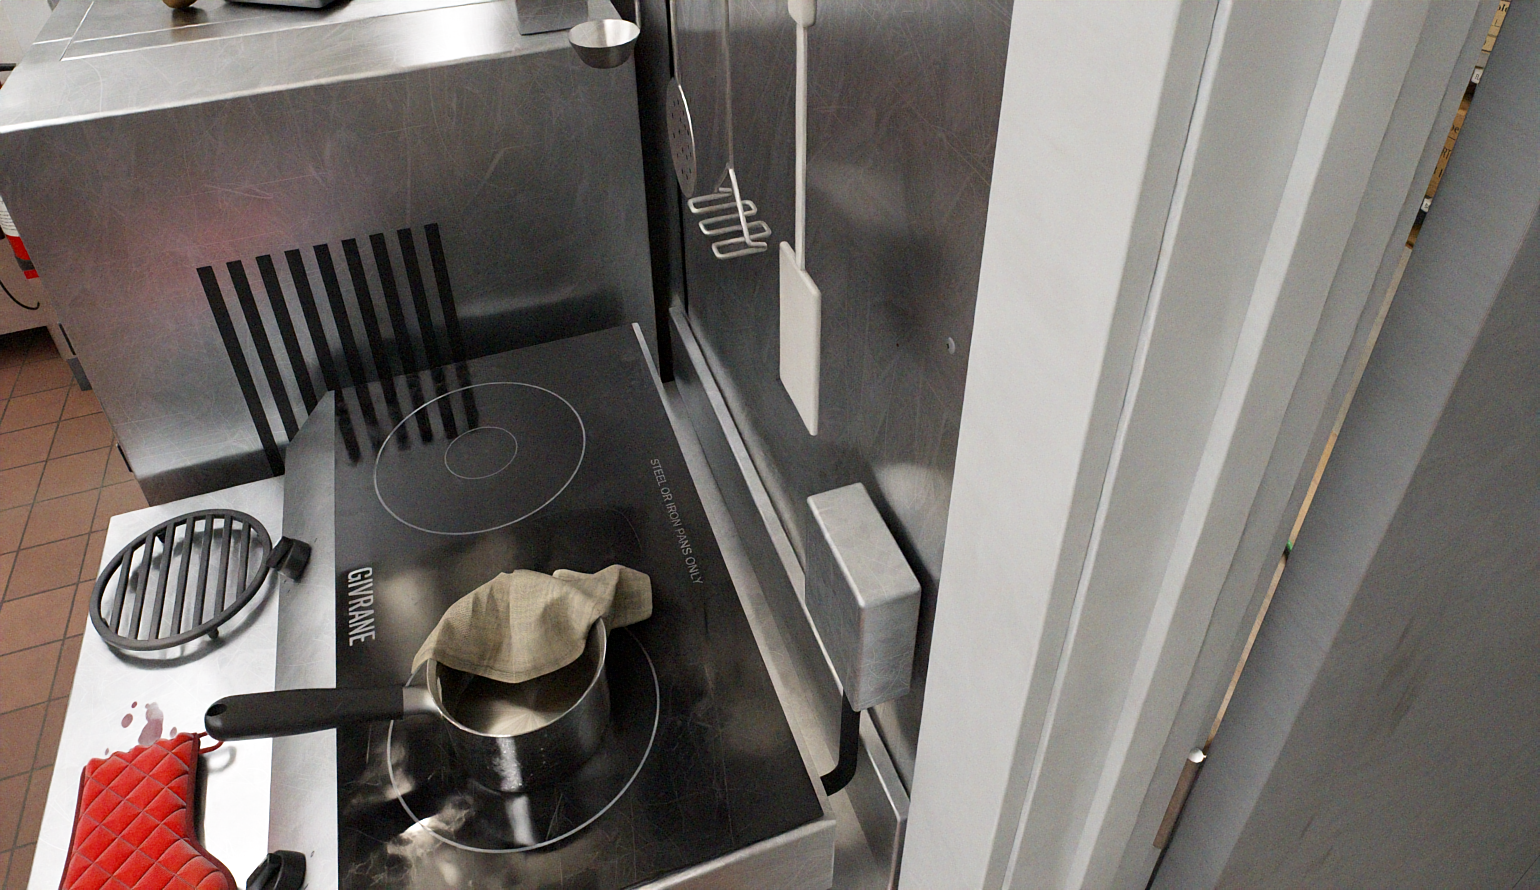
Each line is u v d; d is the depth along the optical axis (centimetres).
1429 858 77.2
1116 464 41.5
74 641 213.1
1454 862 80.9
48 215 95.1
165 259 101.3
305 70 99.5
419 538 93.6
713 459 114.0
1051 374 41.7
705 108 94.2
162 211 98.8
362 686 81.3
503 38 105.7
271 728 68.2
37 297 260.2
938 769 63.7
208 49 104.1
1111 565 45.4
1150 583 47.5
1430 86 36.0
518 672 78.6
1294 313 38.3
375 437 104.3
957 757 60.1
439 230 110.4
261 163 99.8
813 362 59.0
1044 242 40.3
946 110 49.2
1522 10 34.1
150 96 95.0
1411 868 76.8
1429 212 39.1
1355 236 39.1
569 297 120.9
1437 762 64.8
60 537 236.0
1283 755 54.0
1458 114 309.7
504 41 105.1
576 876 69.6
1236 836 58.5
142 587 100.8
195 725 90.9
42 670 207.5
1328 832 64.2
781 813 73.2
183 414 111.0
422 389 110.3
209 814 84.4
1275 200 36.3
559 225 115.3
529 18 105.5
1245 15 31.1
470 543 93.2
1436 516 45.2
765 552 97.9
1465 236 37.8
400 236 109.0
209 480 116.5
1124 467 41.7
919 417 59.9
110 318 102.5
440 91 102.4
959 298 51.9
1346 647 49.3
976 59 45.5
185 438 112.6
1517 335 39.2
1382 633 50.0
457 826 72.3
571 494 98.0
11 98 95.0
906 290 58.1
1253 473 43.4
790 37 68.4
